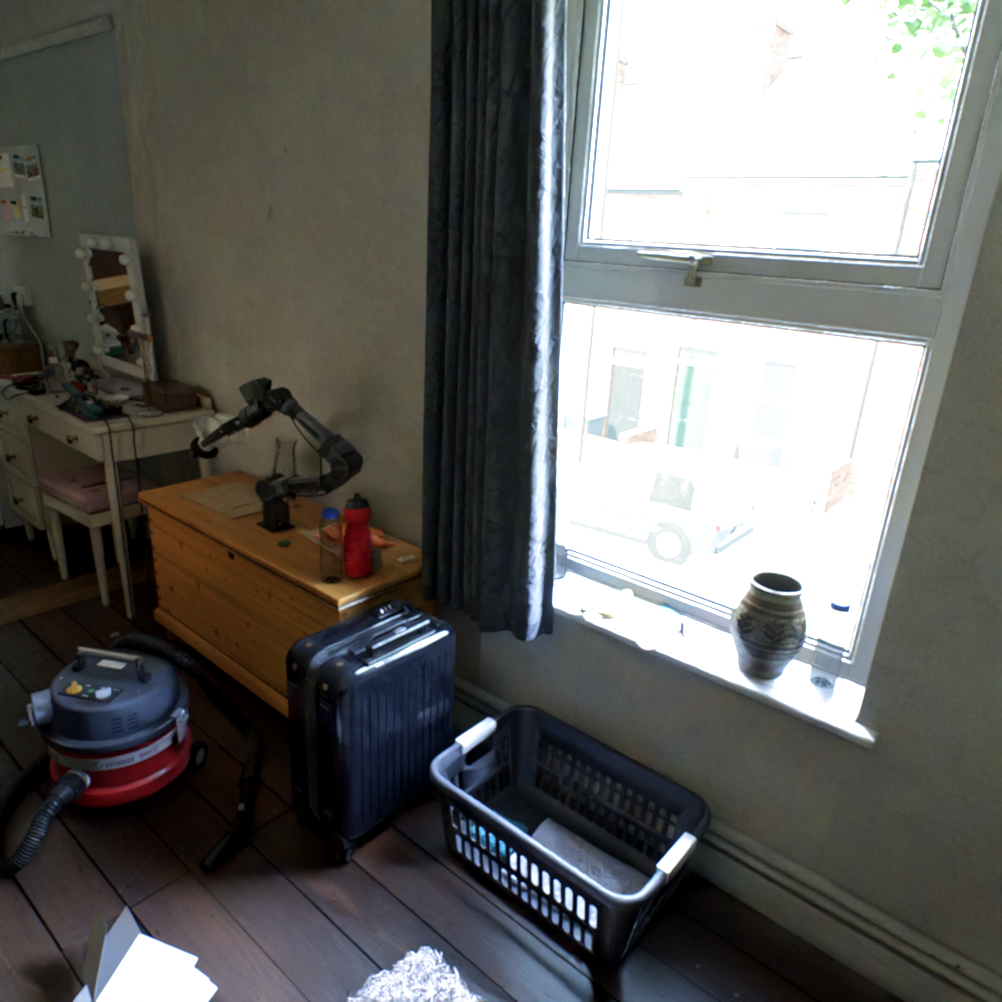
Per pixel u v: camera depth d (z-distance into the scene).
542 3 1.404
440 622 1.814
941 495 1.271
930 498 1.284
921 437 1.405
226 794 1.955
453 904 1.673
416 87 1.822
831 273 1.454
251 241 2.421
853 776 1.490
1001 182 1.121
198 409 2.776
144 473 3.375
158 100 2.591
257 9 2.141
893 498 1.465
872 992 1.525
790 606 1.510
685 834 1.578
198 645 2.423
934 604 1.318
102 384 2.992
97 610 2.821
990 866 1.358
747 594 1.559
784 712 1.513
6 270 3.927
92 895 1.647
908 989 1.494
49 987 1.447
